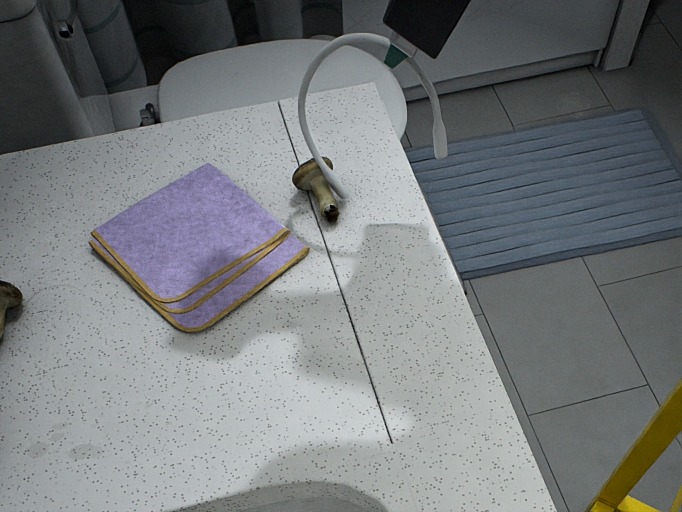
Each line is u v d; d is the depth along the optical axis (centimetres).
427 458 48.8
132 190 59.2
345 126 62.3
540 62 189.9
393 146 61.3
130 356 52.3
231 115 62.9
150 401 50.7
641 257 166.8
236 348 52.6
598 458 145.0
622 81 192.2
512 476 48.2
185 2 134.8
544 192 174.0
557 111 187.4
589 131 182.3
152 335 53.1
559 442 146.5
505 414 50.2
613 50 188.7
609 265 165.9
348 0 158.0
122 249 55.5
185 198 57.7
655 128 183.7
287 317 53.8
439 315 53.8
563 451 145.7
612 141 180.7
